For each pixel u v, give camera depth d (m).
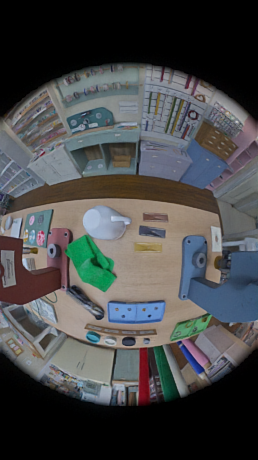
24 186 1.228
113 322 0.196
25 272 0.100
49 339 0.512
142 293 0.229
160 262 0.244
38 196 1.360
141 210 0.271
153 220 0.262
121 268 0.243
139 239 0.256
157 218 0.263
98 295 0.229
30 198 1.375
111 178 1.334
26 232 0.255
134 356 0.630
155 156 0.902
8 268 0.061
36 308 0.200
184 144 0.779
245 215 1.211
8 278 0.056
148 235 0.255
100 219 0.146
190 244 0.232
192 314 0.202
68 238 0.242
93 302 0.224
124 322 0.199
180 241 0.252
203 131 0.379
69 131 0.571
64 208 0.279
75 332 0.192
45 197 1.335
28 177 1.019
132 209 0.271
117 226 0.185
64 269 0.225
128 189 1.286
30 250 0.130
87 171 1.274
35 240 0.249
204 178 1.021
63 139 0.622
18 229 0.255
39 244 0.245
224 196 1.078
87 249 0.237
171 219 0.265
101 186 1.308
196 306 0.208
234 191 0.810
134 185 1.298
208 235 0.253
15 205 1.400
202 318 0.188
